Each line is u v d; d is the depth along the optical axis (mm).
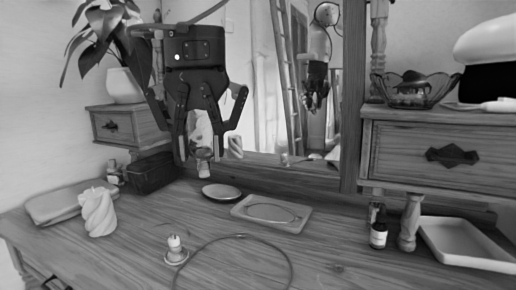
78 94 812
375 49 463
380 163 398
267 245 487
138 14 684
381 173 401
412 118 350
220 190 743
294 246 480
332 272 402
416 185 377
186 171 870
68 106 785
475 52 353
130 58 678
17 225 560
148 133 710
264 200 683
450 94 502
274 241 499
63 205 591
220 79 286
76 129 816
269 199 688
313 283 380
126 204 664
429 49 501
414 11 497
